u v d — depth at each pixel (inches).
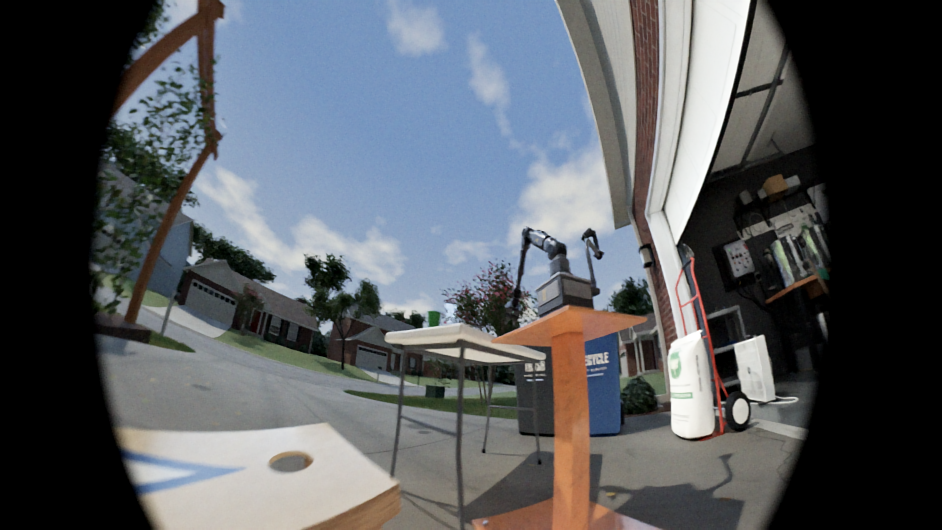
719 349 52.17
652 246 93.22
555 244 34.35
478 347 36.12
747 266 51.96
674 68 35.82
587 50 89.50
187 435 10.65
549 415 77.81
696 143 42.98
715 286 69.03
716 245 72.28
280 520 8.51
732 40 14.91
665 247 80.62
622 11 44.31
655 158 64.07
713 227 75.15
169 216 59.29
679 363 41.98
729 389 49.48
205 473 8.14
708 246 76.06
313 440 22.63
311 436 23.62
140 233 36.72
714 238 73.82
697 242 81.70
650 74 46.89
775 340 36.00
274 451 16.87
